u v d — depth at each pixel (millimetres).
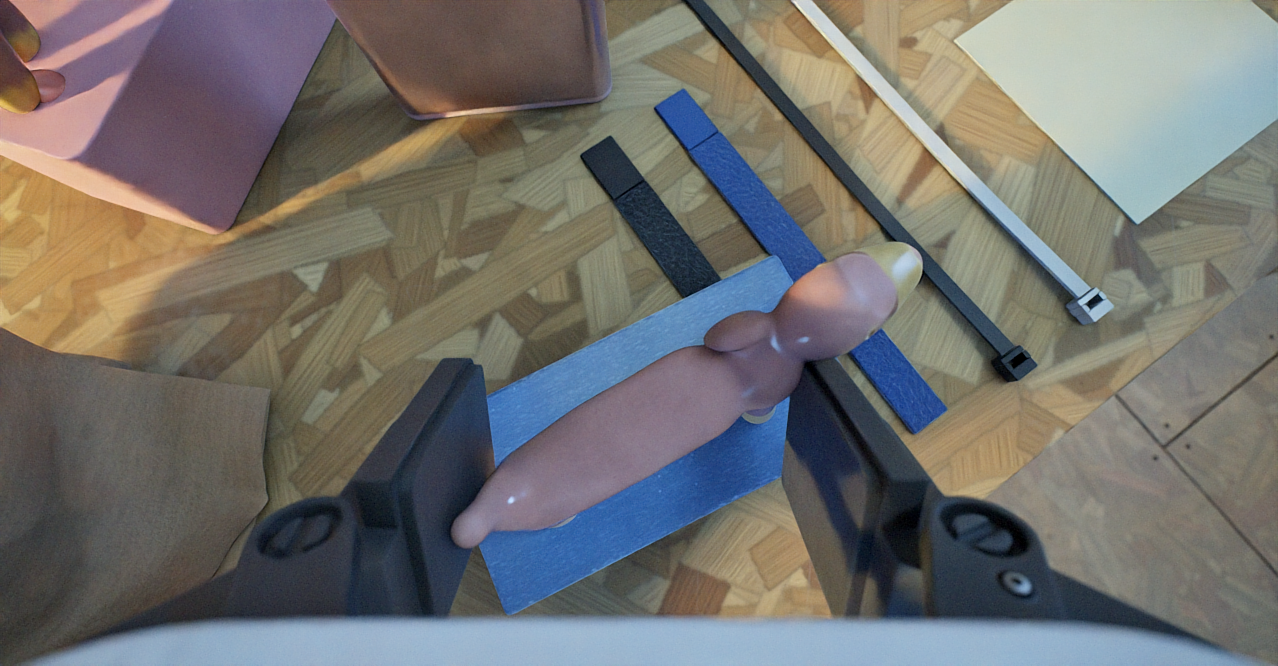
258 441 153
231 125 167
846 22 189
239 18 160
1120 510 891
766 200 173
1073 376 160
